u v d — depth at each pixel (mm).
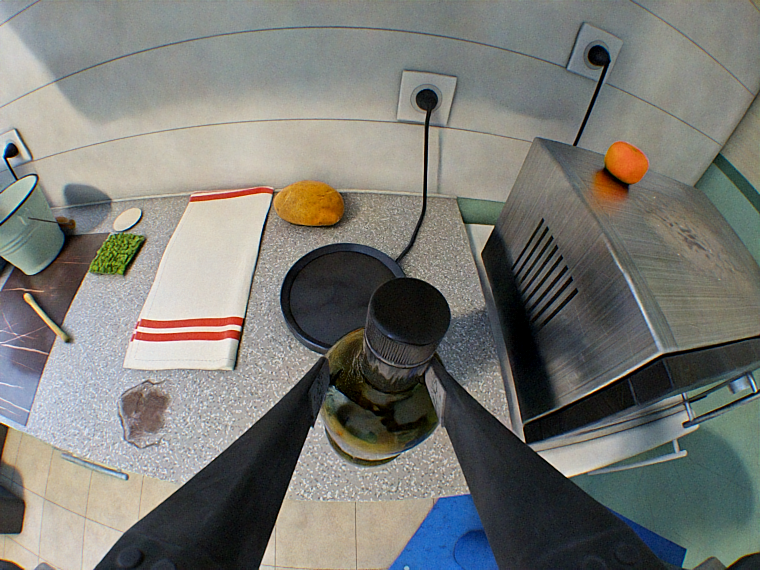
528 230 394
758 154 314
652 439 381
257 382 350
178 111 401
